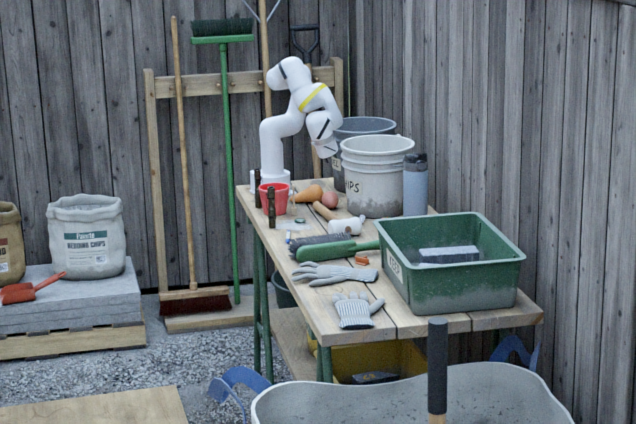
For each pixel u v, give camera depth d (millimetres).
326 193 4149
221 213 5505
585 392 3164
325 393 3205
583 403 3183
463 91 3908
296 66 4085
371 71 5037
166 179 5400
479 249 3550
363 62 5155
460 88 3934
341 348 3876
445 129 4129
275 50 5332
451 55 3991
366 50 5089
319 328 3151
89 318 4923
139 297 4959
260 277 4321
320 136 4062
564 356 3279
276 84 4154
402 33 4543
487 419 3333
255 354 4636
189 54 5254
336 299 3292
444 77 4089
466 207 3982
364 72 5156
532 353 3511
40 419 4399
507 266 3200
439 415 2287
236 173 5462
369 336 3143
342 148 4028
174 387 4630
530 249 3455
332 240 3679
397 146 4155
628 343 2846
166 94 5149
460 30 3882
